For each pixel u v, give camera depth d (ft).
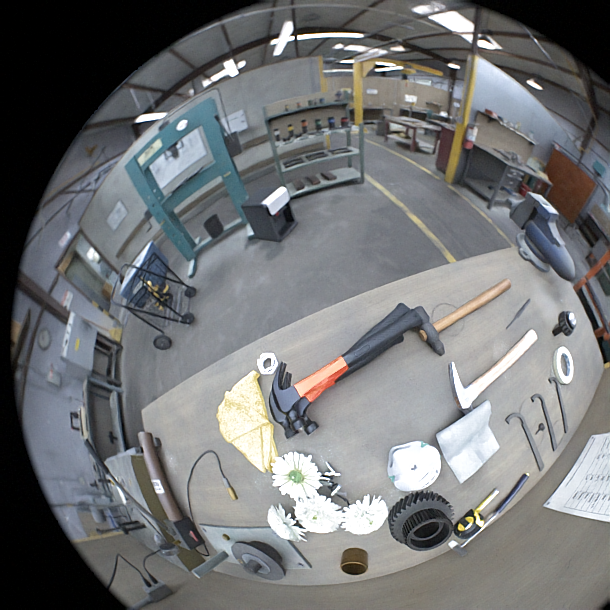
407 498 1.100
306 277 5.212
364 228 5.821
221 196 7.558
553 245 1.409
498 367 1.340
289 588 0.631
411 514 0.948
